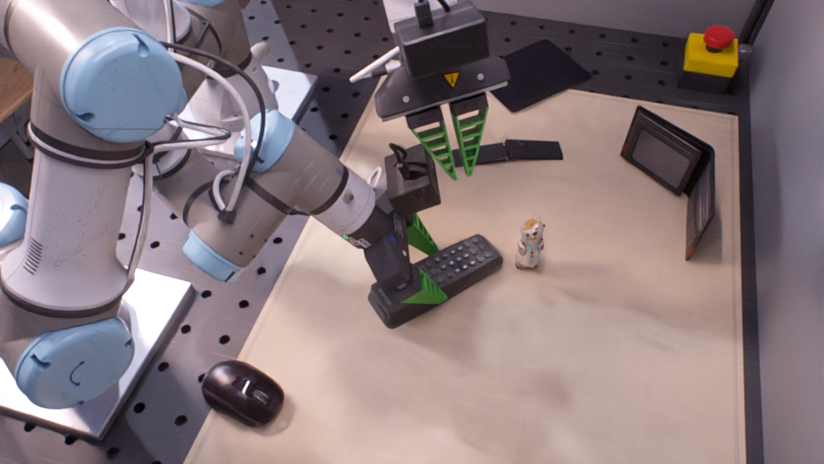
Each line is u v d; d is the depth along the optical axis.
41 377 0.487
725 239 0.786
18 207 0.566
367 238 0.651
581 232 0.800
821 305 0.575
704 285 0.746
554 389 0.671
